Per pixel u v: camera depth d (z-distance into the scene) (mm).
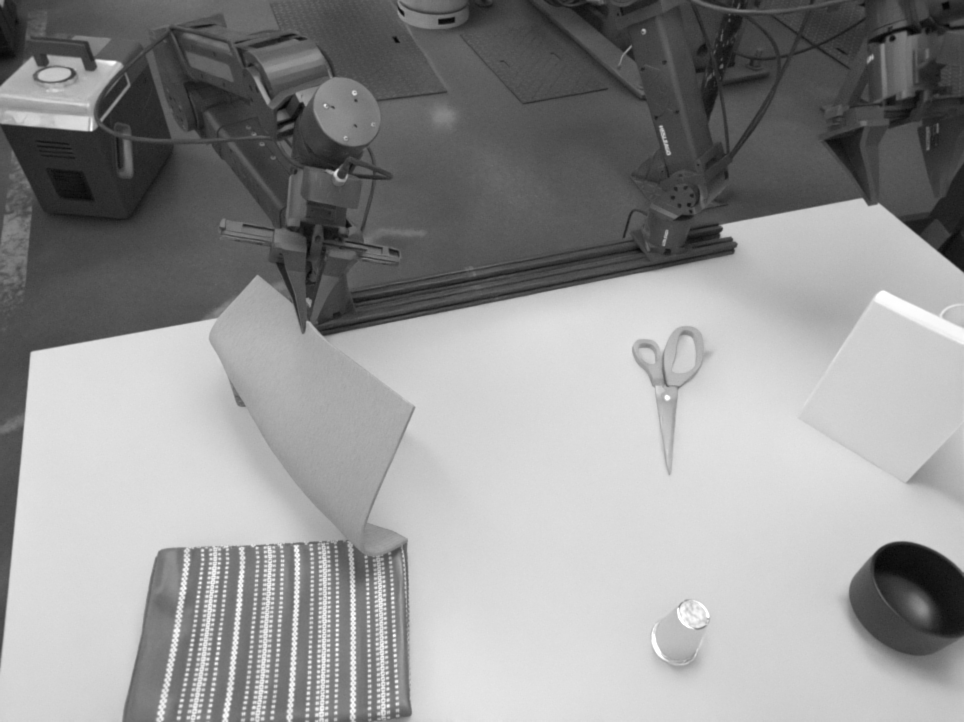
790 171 2594
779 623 667
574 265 1000
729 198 2459
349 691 595
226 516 712
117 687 601
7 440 1645
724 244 1021
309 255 667
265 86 652
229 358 712
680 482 767
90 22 3107
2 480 1575
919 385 710
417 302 912
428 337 894
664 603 674
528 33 3265
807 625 667
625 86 2978
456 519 722
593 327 922
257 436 779
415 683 614
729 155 907
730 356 899
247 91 671
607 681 623
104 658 616
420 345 884
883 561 679
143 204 2268
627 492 755
